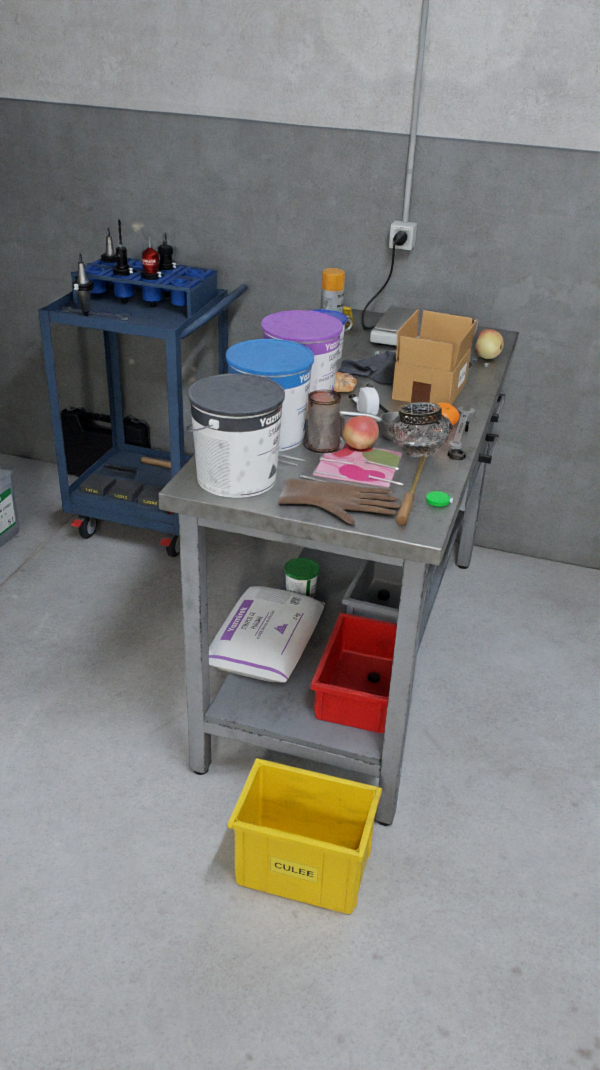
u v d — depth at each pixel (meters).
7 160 3.152
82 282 2.790
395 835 2.251
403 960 1.973
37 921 2.020
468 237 2.814
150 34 2.796
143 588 3.073
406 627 1.936
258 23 2.688
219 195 2.986
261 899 2.087
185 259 3.137
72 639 2.837
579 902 2.109
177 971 1.934
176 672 2.725
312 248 2.981
